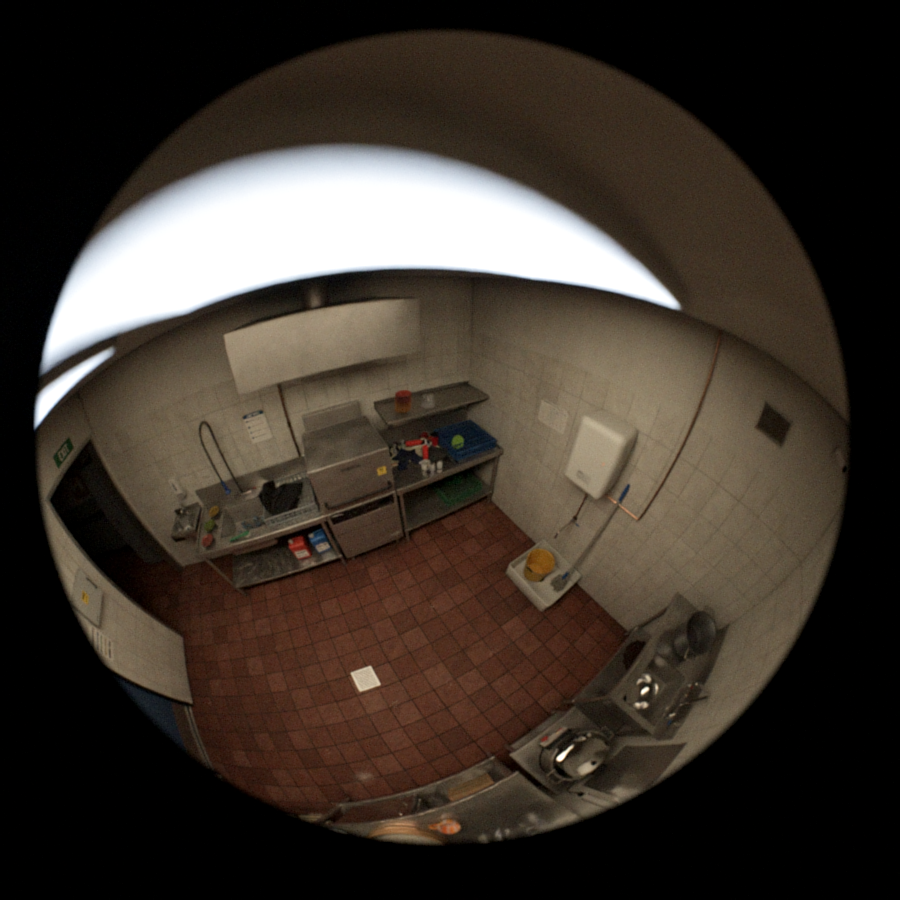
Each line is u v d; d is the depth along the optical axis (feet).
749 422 2.097
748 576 1.847
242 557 6.577
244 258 0.598
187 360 4.147
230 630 4.660
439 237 0.878
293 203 0.310
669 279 0.931
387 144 0.198
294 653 4.786
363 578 7.485
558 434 6.658
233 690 2.859
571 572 7.109
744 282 0.374
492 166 0.285
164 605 4.023
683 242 0.452
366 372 7.428
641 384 4.155
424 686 4.540
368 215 0.510
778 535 1.316
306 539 7.744
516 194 0.368
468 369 9.417
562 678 4.357
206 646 3.711
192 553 6.118
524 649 5.389
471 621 6.323
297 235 0.553
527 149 0.276
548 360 6.224
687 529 3.566
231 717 1.943
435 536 9.126
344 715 3.443
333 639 5.494
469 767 2.243
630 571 5.098
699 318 2.428
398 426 8.959
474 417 10.109
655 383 3.855
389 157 0.222
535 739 2.304
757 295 0.367
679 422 3.553
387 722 3.469
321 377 6.735
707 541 3.061
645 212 0.398
